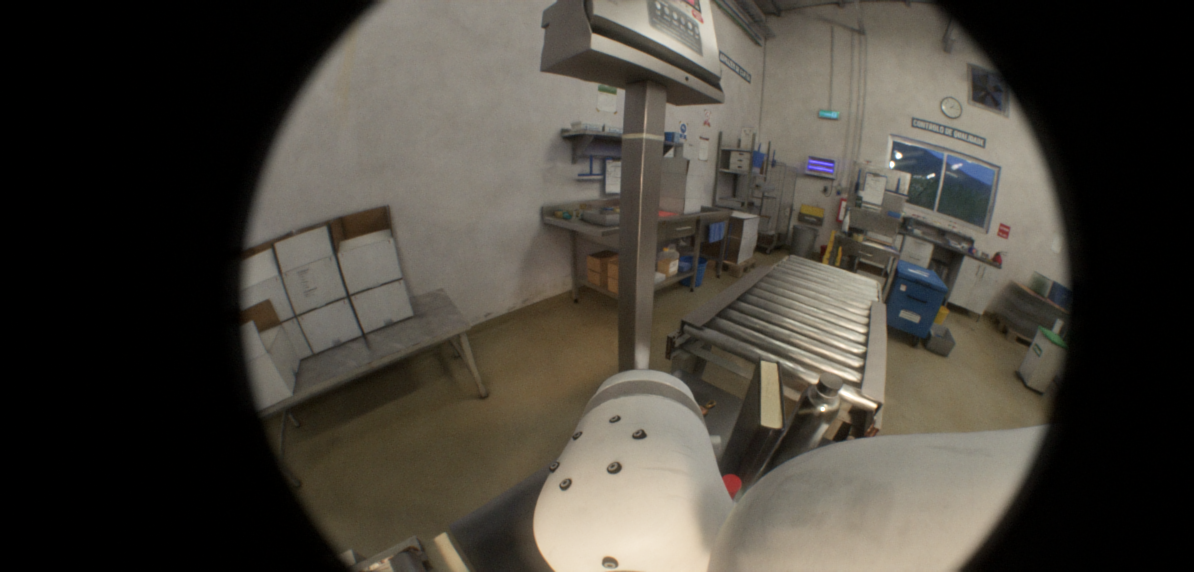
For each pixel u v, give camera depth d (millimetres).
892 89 2734
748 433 366
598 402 147
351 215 1003
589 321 2244
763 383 397
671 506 72
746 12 2773
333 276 804
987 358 1797
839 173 3816
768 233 4415
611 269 2147
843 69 3069
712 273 3404
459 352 1482
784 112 3983
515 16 1194
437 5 806
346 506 584
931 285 1784
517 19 1216
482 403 1356
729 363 845
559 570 67
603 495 76
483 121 1430
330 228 775
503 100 1461
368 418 1051
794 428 428
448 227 1527
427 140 1216
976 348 1980
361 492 681
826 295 1056
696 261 2724
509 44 1284
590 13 239
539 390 1512
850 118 3359
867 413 582
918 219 3151
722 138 3589
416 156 1205
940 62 2006
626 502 73
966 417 1201
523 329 2065
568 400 1469
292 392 541
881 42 2462
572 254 2308
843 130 3509
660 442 99
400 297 1113
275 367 472
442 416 1215
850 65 2968
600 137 2040
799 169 4214
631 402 134
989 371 1606
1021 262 2148
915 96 2547
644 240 511
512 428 1242
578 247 2434
